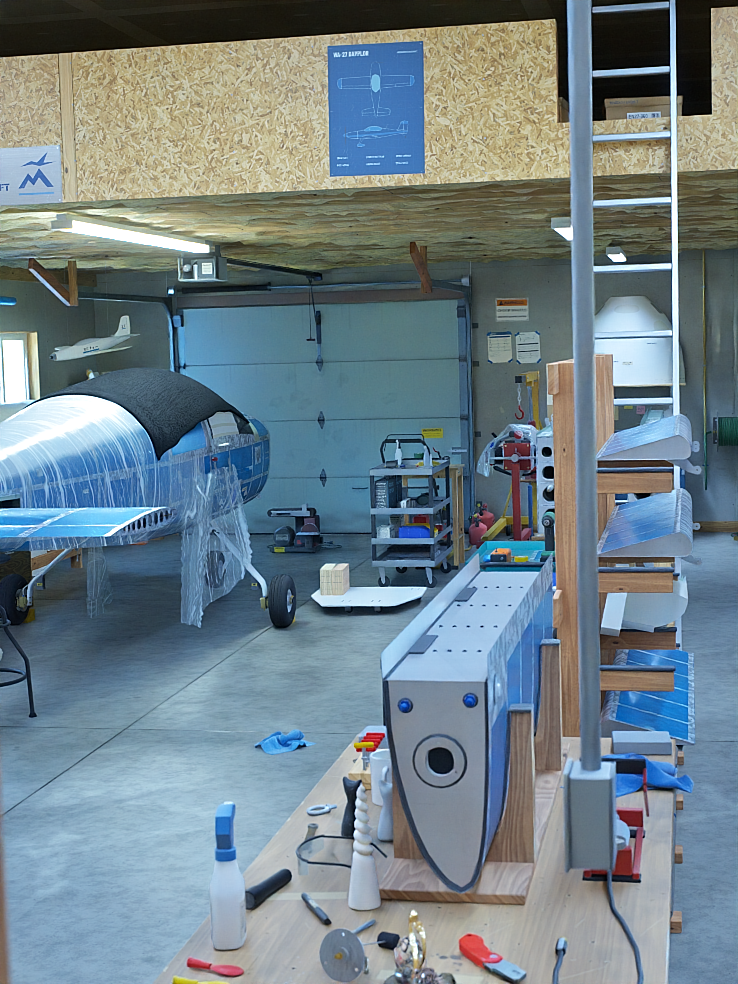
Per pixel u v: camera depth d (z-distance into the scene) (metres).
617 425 14.371
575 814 1.772
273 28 9.532
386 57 7.423
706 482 14.011
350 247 12.266
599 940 2.451
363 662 8.918
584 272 1.732
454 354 14.548
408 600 10.559
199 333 15.008
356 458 14.829
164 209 8.551
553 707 3.341
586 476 1.754
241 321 14.916
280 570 12.666
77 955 4.714
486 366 14.552
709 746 6.886
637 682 4.760
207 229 10.225
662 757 3.502
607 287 14.266
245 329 14.916
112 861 5.572
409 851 2.809
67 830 5.948
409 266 14.600
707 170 7.191
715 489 14.256
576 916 2.556
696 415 14.224
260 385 14.940
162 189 7.702
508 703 2.758
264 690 8.267
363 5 8.957
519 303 14.433
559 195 8.392
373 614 10.485
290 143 7.555
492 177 7.383
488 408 14.587
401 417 14.705
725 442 13.917
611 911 2.573
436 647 2.785
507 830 2.770
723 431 13.888
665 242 12.827
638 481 4.700
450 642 2.827
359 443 14.809
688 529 5.148
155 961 4.650
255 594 11.477
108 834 5.884
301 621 10.300
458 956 2.403
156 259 12.911
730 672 8.372
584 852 1.774
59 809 6.224
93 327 15.222
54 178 7.802
